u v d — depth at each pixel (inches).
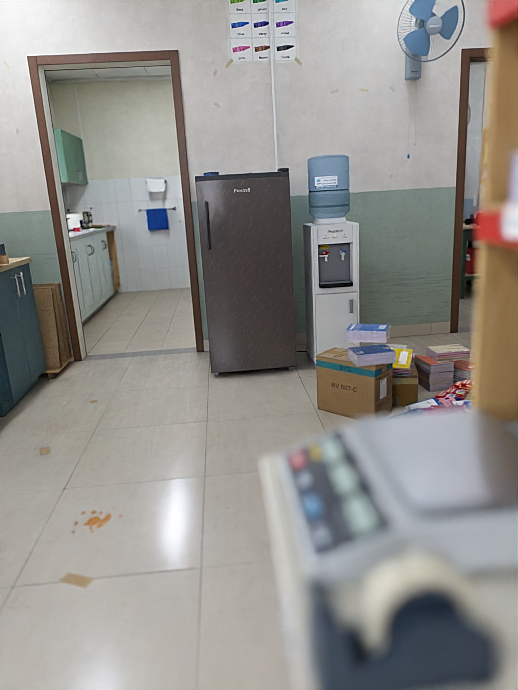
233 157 152.35
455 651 17.14
